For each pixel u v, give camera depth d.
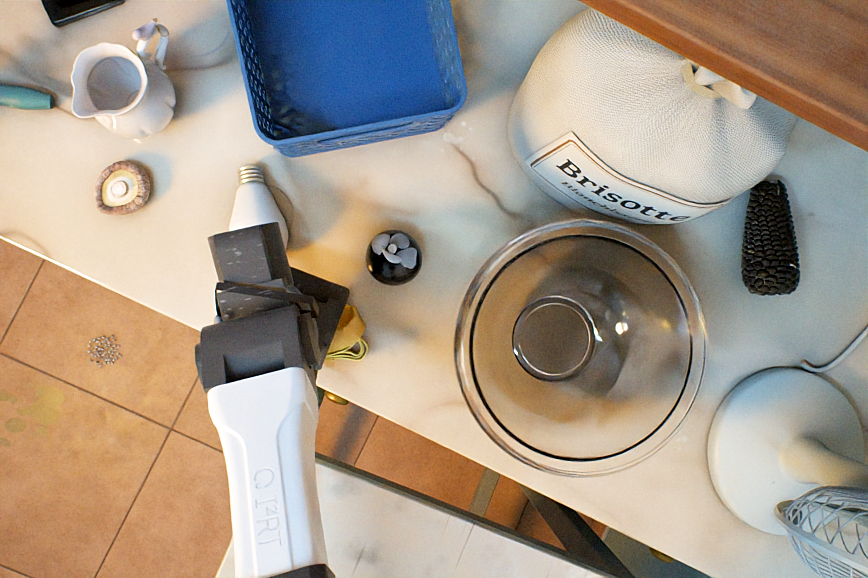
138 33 0.653
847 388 0.847
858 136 0.435
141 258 0.781
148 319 1.659
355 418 1.697
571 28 0.625
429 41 0.798
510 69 0.812
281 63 0.785
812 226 0.842
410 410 0.805
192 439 1.668
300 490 0.446
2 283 1.632
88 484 1.650
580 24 0.616
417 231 0.805
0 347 1.633
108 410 1.652
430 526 0.773
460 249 0.809
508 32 0.812
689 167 0.608
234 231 0.563
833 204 0.844
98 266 0.777
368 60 0.793
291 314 0.517
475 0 0.808
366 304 0.801
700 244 0.831
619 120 0.602
